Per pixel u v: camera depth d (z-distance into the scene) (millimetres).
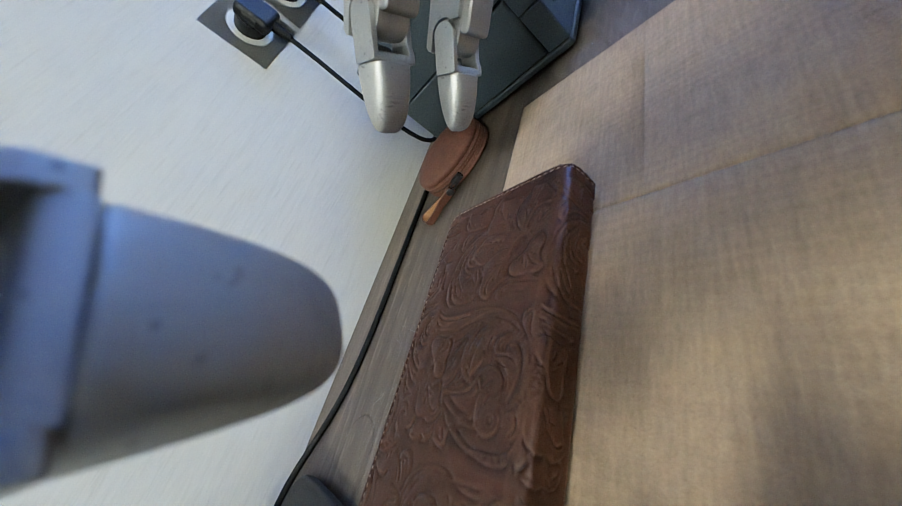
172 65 347
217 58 374
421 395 173
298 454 331
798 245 106
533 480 111
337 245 403
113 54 320
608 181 182
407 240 379
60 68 296
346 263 404
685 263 130
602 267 158
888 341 83
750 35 157
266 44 410
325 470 279
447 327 185
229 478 297
